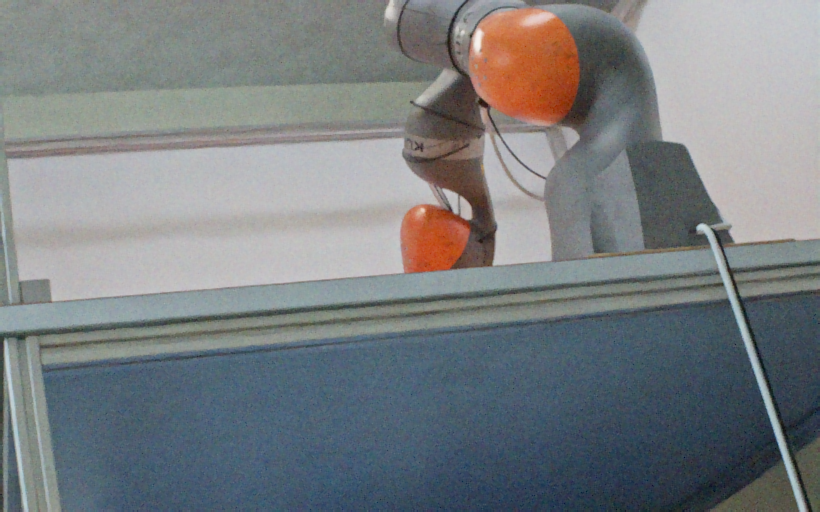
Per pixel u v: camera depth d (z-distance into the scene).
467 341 1.547
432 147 2.189
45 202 2.758
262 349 1.351
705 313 1.652
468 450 1.963
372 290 1.383
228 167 2.924
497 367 1.654
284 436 1.713
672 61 2.705
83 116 3.605
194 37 3.533
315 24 3.609
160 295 1.313
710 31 2.563
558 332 1.590
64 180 2.795
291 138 2.993
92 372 1.298
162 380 1.447
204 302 1.323
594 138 1.690
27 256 2.689
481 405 1.779
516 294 1.442
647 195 1.574
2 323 1.252
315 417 1.671
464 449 1.953
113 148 2.855
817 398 2.185
